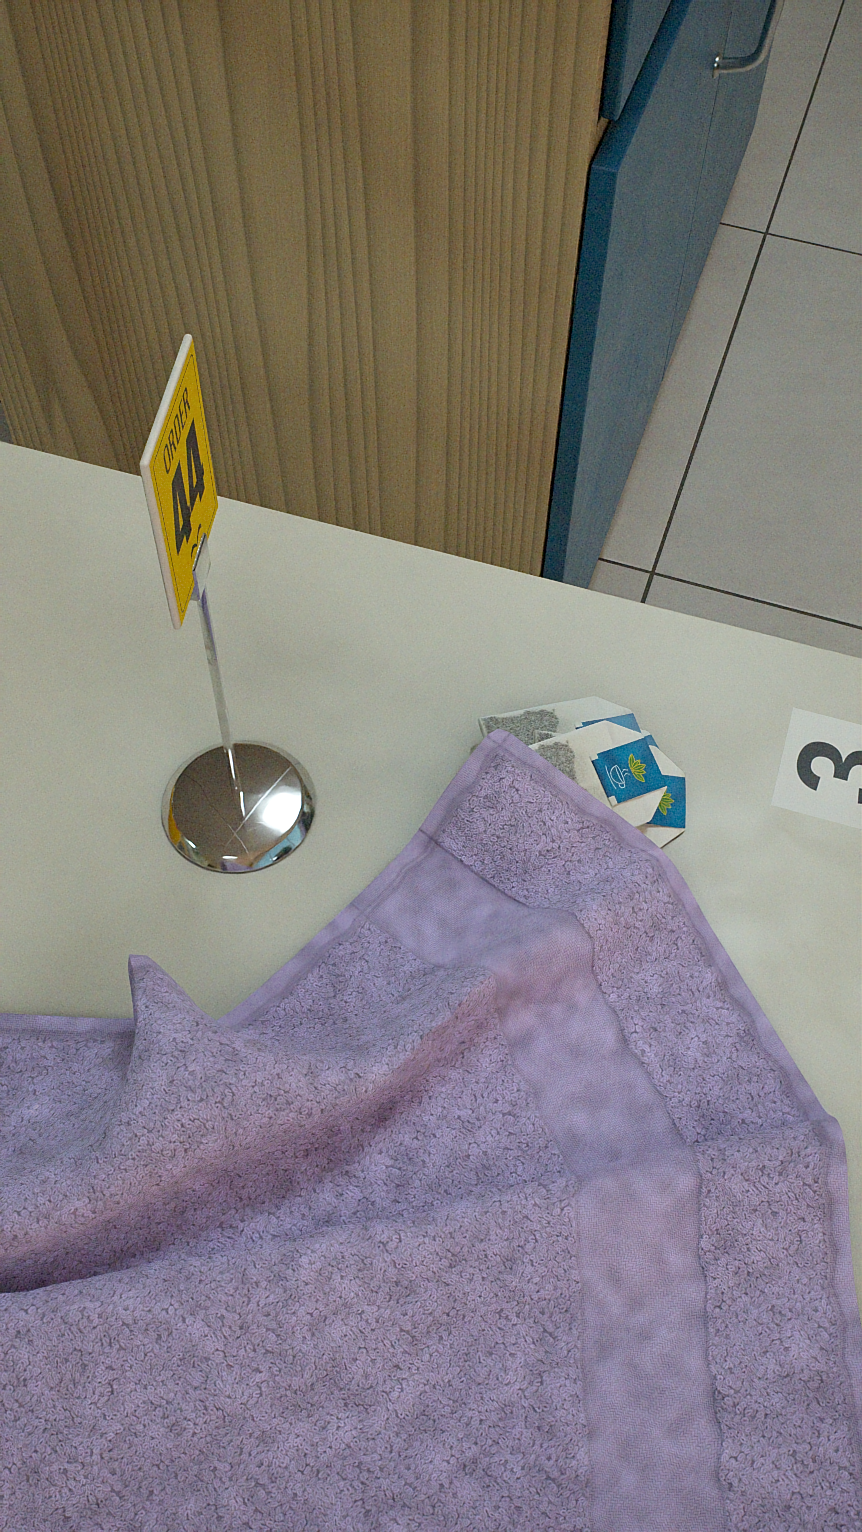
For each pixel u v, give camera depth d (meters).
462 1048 0.538
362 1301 0.484
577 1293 0.493
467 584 0.663
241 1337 0.477
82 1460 0.460
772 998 0.558
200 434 0.454
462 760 0.613
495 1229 0.496
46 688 0.629
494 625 0.650
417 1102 0.531
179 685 0.631
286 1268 0.485
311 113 0.986
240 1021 0.546
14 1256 0.488
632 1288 0.495
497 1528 0.458
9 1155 0.512
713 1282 0.497
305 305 1.124
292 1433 0.470
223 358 1.198
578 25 0.877
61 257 1.166
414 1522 0.459
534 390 1.119
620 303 1.140
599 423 1.225
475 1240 0.493
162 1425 0.466
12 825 0.593
